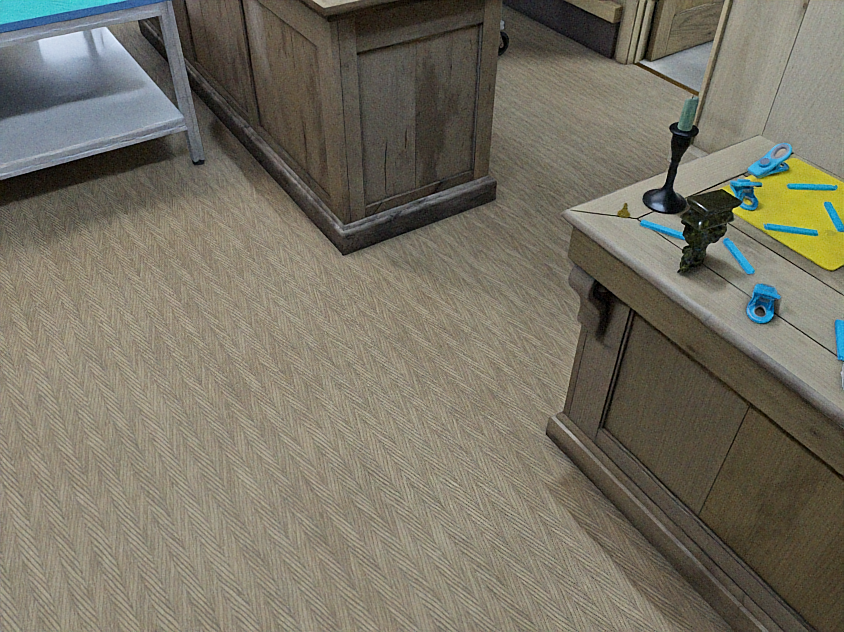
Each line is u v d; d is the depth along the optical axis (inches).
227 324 98.34
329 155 102.76
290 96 108.66
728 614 68.60
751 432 59.78
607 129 138.61
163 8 109.57
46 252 109.21
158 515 76.99
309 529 76.00
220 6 120.50
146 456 82.47
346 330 97.77
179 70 116.63
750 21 97.45
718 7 163.52
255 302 101.63
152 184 122.96
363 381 91.14
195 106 143.31
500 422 86.65
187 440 84.17
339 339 96.51
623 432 74.77
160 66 156.26
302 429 85.53
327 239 112.39
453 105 106.27
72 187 122.00
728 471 63.75
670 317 57.64
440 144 109.23
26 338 95.93
